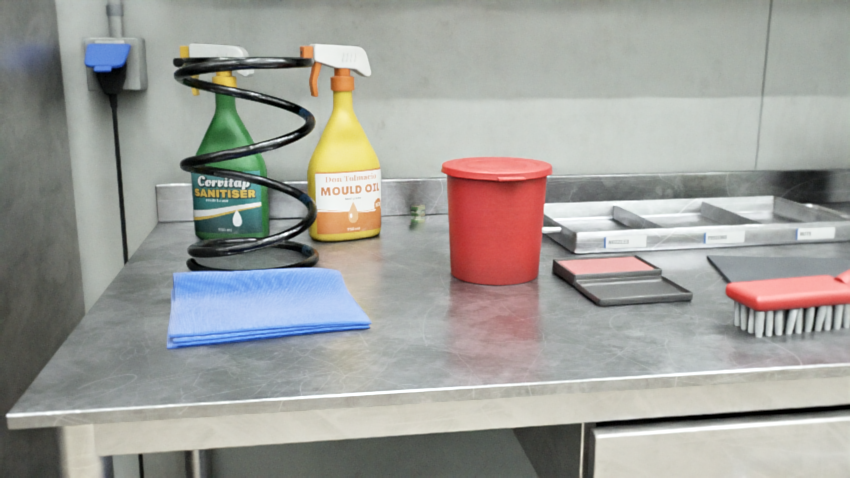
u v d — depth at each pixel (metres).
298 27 1.295
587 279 0.944
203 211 1.150
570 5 1.353
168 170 1.314
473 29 1.338
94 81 1.209
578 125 1.401
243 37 1.286
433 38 1.331
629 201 1.303
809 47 1.434
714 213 1.289
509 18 1.343
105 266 1.332
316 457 1.464
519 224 0.935
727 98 1.432
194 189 1.150
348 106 1.137
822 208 1.278
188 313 0.824
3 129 0.940
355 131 1.142
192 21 1.269
